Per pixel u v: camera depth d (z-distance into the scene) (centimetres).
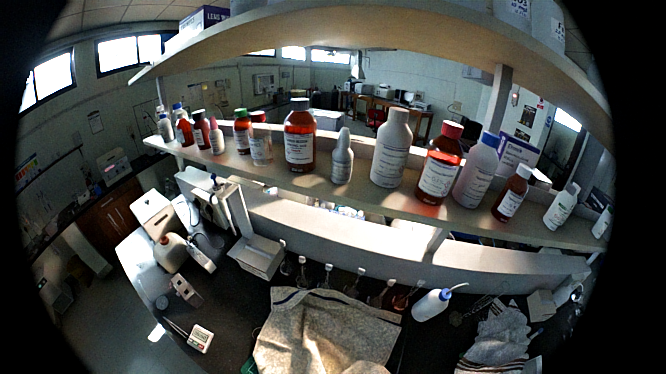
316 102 501.8
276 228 60.5
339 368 29.0
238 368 27.0
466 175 24.7
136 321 66.7
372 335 37.1
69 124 60.8
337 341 36.2
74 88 55.0
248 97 341.4
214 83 250.3
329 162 39.5
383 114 326.1
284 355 32.2
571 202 10.8
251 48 43.6
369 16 17.8
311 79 588.4
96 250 82.0
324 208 77.1
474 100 273.1
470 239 63.6
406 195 29.5
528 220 19.8
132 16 75.6
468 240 63.3
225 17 27.0
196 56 38.3
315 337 36.7
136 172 129.6
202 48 30.6
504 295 34.8
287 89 472.6
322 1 15.4
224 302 44.7
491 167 20.3
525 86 21.9
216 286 49.2
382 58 474.4
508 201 19.4
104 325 44.1
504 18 8.7
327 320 41.8
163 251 47.7
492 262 36.6
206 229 71.4
